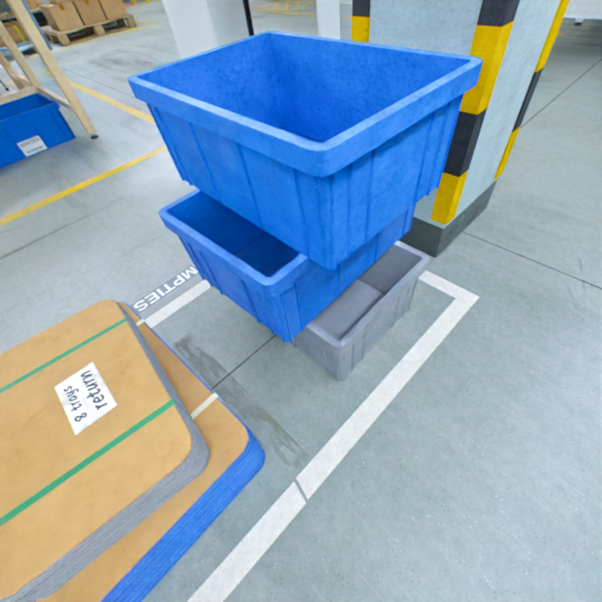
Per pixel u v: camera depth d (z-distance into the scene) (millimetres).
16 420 534
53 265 1240
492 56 641
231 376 865
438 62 510
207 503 558
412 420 748
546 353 822
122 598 501
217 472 549
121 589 480
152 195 1502
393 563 590
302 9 4026
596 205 1165
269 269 816
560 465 663
